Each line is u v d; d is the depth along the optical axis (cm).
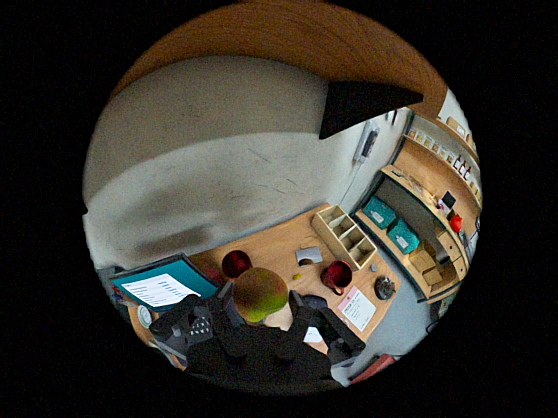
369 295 22.5
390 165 100.7
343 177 54.6
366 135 36.0
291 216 51.6
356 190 88.2
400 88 6.2
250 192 29.9
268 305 7.8
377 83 9.1
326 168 40.8
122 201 9.0
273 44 6.0
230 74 10.2
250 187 28.8
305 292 26.3
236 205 30.2
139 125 6.4
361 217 120.6
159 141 10.6
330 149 34.6
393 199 117.1
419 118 48.0
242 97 14.0
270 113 18.5
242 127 18.0
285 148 26.2
